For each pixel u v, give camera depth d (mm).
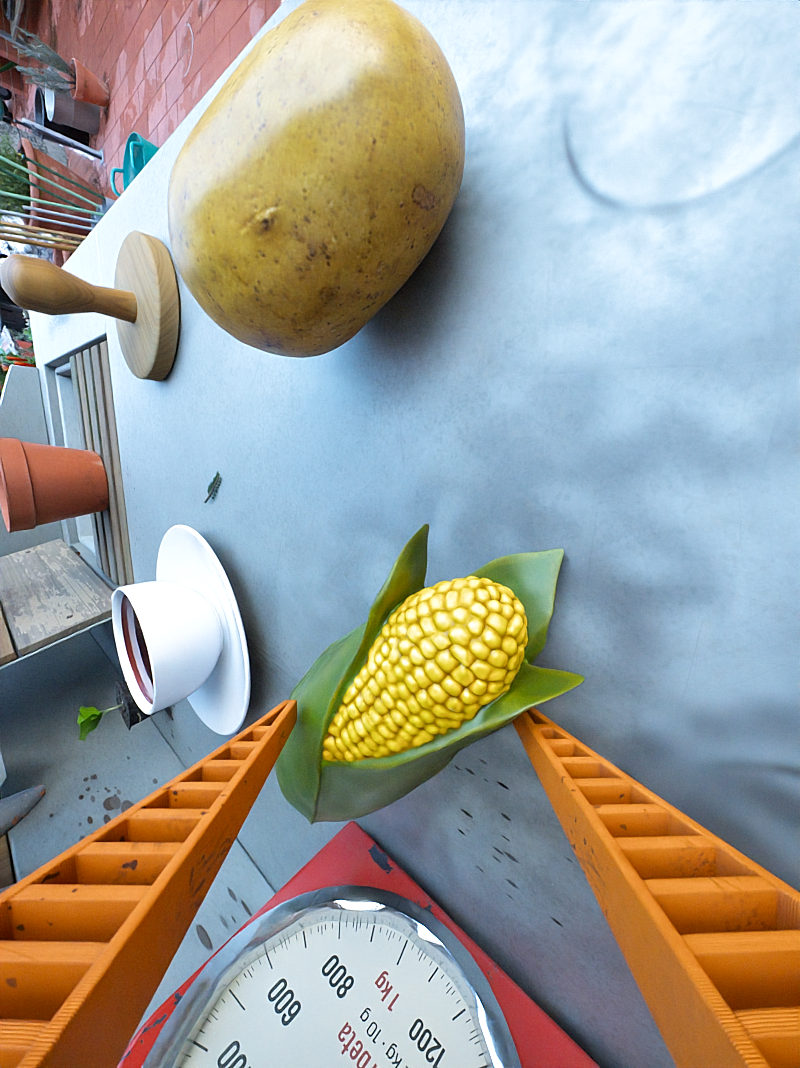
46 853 336
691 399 100
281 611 249
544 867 148
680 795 114
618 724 123
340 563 203
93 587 513
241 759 104
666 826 78
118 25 2319
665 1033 52
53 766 423
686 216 95
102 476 485
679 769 113
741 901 60
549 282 118
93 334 435
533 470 129
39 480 434
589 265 110
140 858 68
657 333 102
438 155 100
